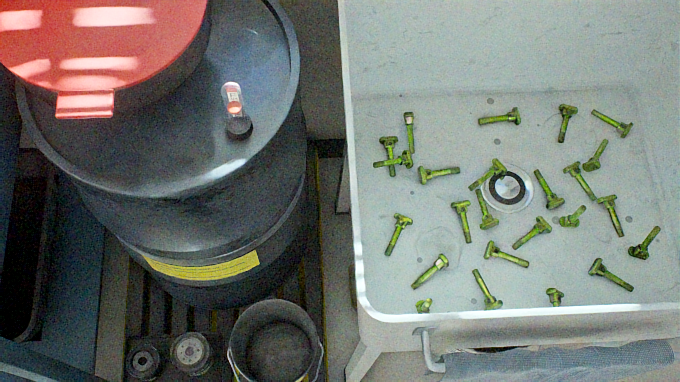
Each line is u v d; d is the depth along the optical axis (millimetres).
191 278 1207
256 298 1429
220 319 1435
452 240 1089
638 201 1121
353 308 1600
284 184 1043
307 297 1456
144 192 831
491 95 1191
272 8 942
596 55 1123
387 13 1000
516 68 1144
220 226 989
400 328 777
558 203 1100
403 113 1146
